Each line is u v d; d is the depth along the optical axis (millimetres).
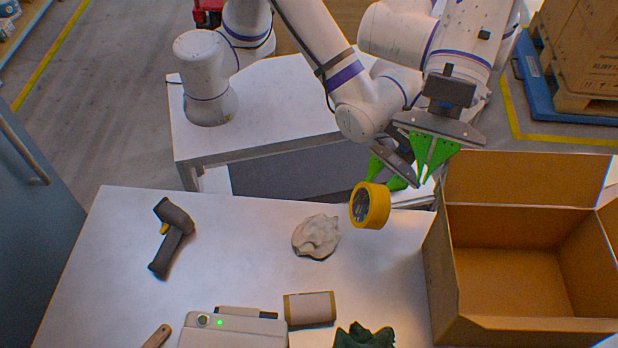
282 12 912
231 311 871
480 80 674
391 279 1076
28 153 1117
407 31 811
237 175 2071
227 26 1386
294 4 917
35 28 3176
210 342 818
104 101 2722
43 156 1268
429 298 1030
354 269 1092
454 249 1119
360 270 1091
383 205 936
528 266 1090
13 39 2907
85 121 2623
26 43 3073
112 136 2552
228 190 2144
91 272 1089
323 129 1553
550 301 1036
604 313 907
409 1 833
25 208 1214
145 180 2365
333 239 1116
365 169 2089
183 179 1556
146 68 2903
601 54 2228
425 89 611
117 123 2612
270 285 1068
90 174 2390
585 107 2544
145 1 3365
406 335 996
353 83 942
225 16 1380
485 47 666
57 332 1001
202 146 1509
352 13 2172
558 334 887
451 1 695
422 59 817
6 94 2767
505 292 1050
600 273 927
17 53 3008
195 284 1070
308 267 1096
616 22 2077
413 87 1000
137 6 3326
